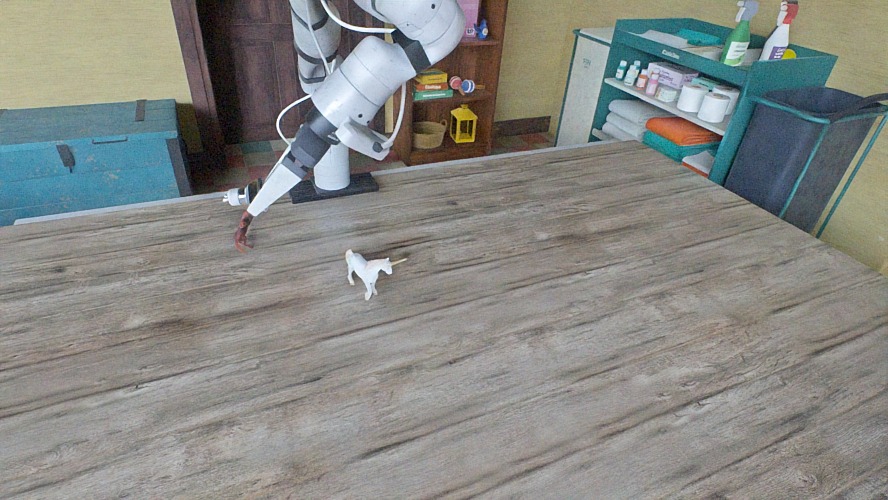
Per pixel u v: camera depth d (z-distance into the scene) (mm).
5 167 2176
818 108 2083
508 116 3837
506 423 792
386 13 586
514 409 815
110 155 2318
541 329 975
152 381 816
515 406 820
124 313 940
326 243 1169
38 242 1103
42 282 997
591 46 2653
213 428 752
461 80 3487
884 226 2082
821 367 937
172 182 2496
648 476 732
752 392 877
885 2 1943
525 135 3960
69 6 2438
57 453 705
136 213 1224
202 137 2995
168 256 1091
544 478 720
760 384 893
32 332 887
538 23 3520
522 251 1193
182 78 2801
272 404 794
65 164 2247
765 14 2356
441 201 1368
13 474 676
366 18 3027
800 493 725
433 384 847
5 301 946
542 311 1019
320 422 773
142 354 861
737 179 2042
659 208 1413
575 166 1612
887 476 757
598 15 3322
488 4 3181
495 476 717
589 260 1179
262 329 928
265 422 767
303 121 3592
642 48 2301
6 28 2387
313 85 1169
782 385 894
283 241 1165
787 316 1055
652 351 944
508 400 829
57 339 877
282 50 3269
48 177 2263
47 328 897
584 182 1520
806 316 1059
